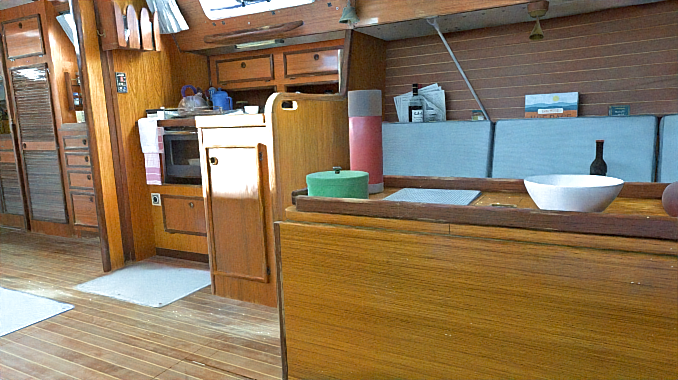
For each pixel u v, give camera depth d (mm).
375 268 873
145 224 3147
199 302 2362
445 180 1154
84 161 3538
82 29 2709
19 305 2425
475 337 798
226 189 2274
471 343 804
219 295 2429
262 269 2240
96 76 2791
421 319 843
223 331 2027
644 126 2118
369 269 879
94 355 1870
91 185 3543
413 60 3088
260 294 2289
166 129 3031
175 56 3315
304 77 3196
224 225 2318
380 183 1157
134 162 3053
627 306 680
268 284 2254
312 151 2405
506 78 2773
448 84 2964
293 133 2246
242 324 2087
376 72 3070
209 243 2409
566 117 2300
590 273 696
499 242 762
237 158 2209
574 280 708
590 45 2529
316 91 3475
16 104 3893
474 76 2874
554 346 738
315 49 3098
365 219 891
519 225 755
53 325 2170
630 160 2125
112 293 2533
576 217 713
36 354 1903
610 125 2188
